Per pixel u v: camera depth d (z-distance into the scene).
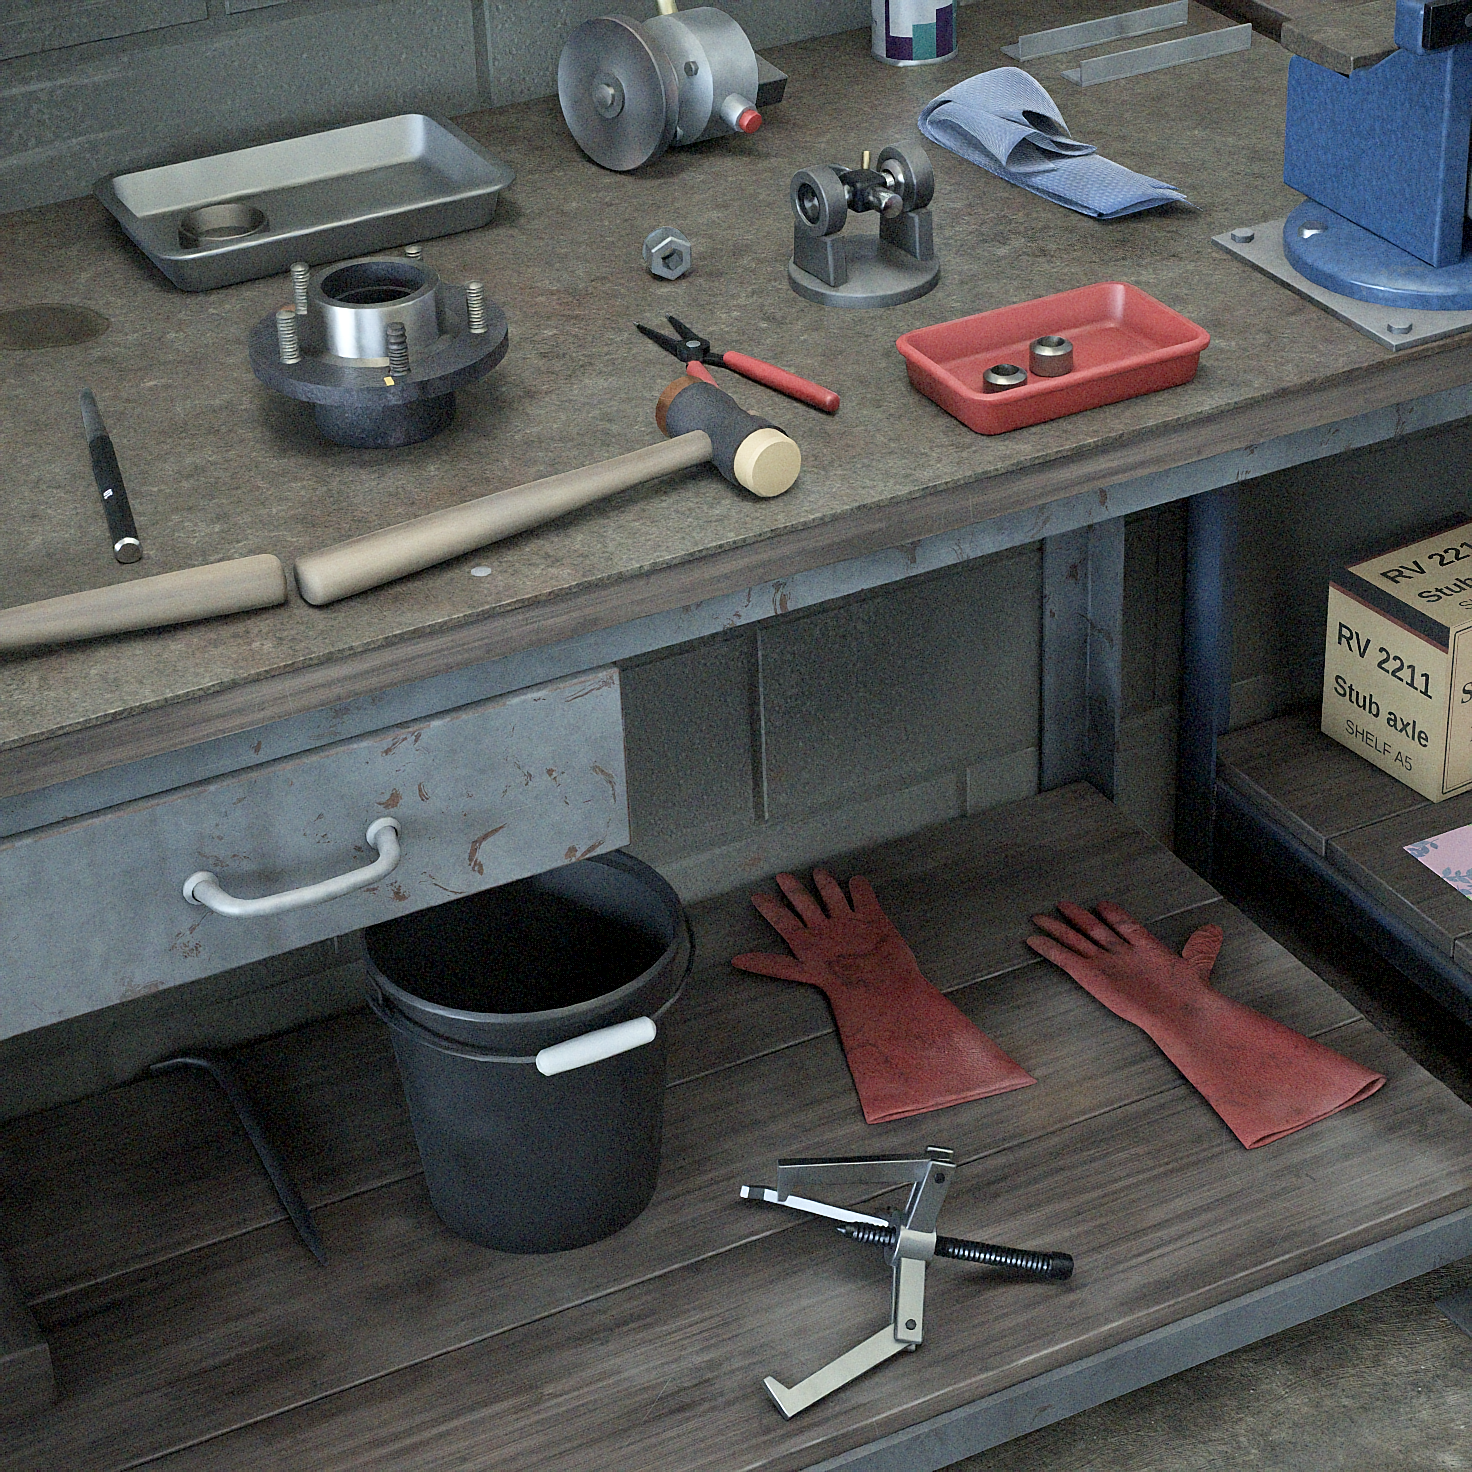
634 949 2.615
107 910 1.898
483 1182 2.531
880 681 2.976
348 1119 2.719
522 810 2.001
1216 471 2.145
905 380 2.120
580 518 1.978
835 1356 2.460
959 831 3.045
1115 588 2.984
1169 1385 2.656
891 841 3.036
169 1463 2.391
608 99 2.397
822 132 2.480
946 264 2.269
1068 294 2.148
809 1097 2.722
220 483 2.033
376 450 2.063
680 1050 2.781
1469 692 3.014
